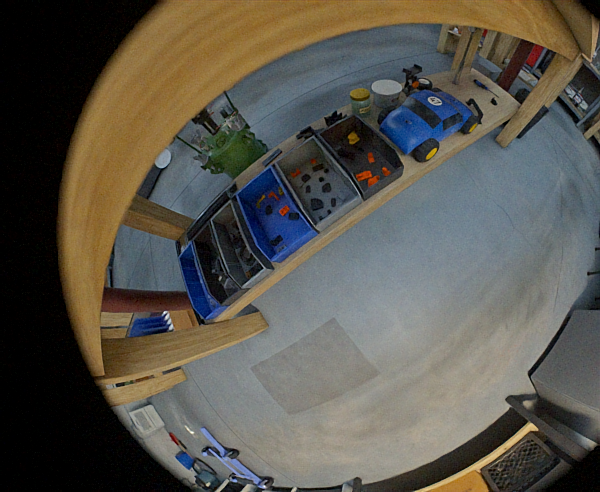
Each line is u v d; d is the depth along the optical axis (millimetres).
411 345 681
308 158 543
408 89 608
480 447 451
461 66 549
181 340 264
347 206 469
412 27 1505
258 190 502
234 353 668
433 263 763
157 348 173
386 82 553
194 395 550
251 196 499
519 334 652
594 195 826
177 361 208
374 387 635
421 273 754
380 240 793
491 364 627
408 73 510
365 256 779
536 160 893
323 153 516
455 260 762
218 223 472
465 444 481
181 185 938
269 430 539
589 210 793
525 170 871
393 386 633
